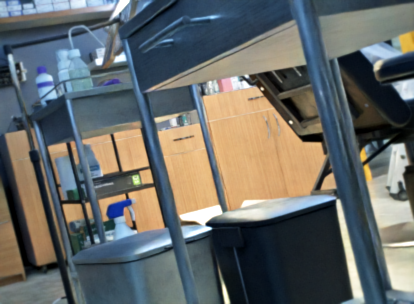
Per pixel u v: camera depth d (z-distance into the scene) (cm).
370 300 69.8
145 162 470.8
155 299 158.7
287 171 511.3
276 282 170.1
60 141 229.1
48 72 490.4
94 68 493.6
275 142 509.4
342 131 69.5
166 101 210.7
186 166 481.7
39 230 440.7
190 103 213.6
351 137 132.9
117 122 204.4
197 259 168.4
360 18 80.7
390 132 282.4
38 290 381.2
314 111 301.7
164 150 476.5
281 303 170.5
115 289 162.1
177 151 480.0
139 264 157.4
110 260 160.6
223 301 172.9
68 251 246.3
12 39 482.8
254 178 500.7
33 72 486.5
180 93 212.7
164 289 160.7
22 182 439.1
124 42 117.7
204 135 212.4
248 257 175.5
